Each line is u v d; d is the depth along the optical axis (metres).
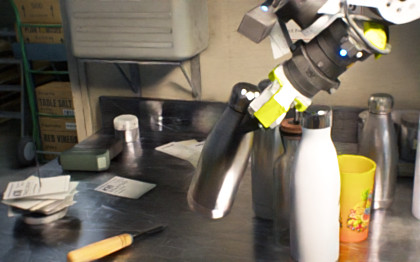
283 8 0.618
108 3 1.207
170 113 1.451
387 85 1.295
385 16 0.600
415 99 1.287
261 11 0.638
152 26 1.193
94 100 1.561
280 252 0.873
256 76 1.387
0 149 3.973
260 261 0.851
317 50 0.636
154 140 1.406
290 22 1.314
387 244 0.887
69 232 0.967
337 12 0.613
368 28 0.621
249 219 0.980
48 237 0.955
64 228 0.982
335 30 0.618
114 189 1.127
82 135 1.597
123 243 0.896
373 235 0.914
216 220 0.982
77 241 0.936
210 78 1.427
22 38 3.424
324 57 0.633
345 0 0.591
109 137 1.445
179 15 1.169
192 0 1.207
